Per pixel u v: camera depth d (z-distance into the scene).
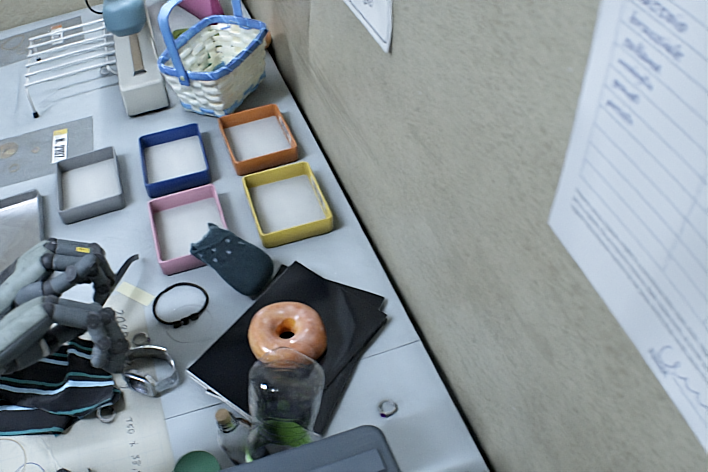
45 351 0.538
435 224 0.696
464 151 0.574
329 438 0.557
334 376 0.765
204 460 0.635
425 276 0.777
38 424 0.726
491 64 0.481
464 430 0.724
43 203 1.016
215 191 0.976
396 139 0.744
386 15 0.658
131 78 1.144
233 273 0.835
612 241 0.389
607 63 0.347
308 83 1.107
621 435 0.434
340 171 1.054
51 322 0.492
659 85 0.311
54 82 1.280
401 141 0.729
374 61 0.741
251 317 0.820
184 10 1.474
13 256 0.928
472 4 0.481
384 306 0.854
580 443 0.498
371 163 0.869
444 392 0.761
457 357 0.741
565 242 0.441
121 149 1.107
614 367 0.424
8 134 1.158
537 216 0.478
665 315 0.354
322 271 0.899
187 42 1.171
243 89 1.143
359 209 1.001
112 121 1.168
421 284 0.801
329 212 0.937
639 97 0.329
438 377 0.776
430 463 0.697
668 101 0.308
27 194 1.007
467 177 0.583
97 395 0.750
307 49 1.046
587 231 0.413
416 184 0.720
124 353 0.550
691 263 0.323
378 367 0.789
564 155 0.420
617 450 0.443
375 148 0.833
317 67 1.014
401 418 0.738
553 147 0.431
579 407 0.486
